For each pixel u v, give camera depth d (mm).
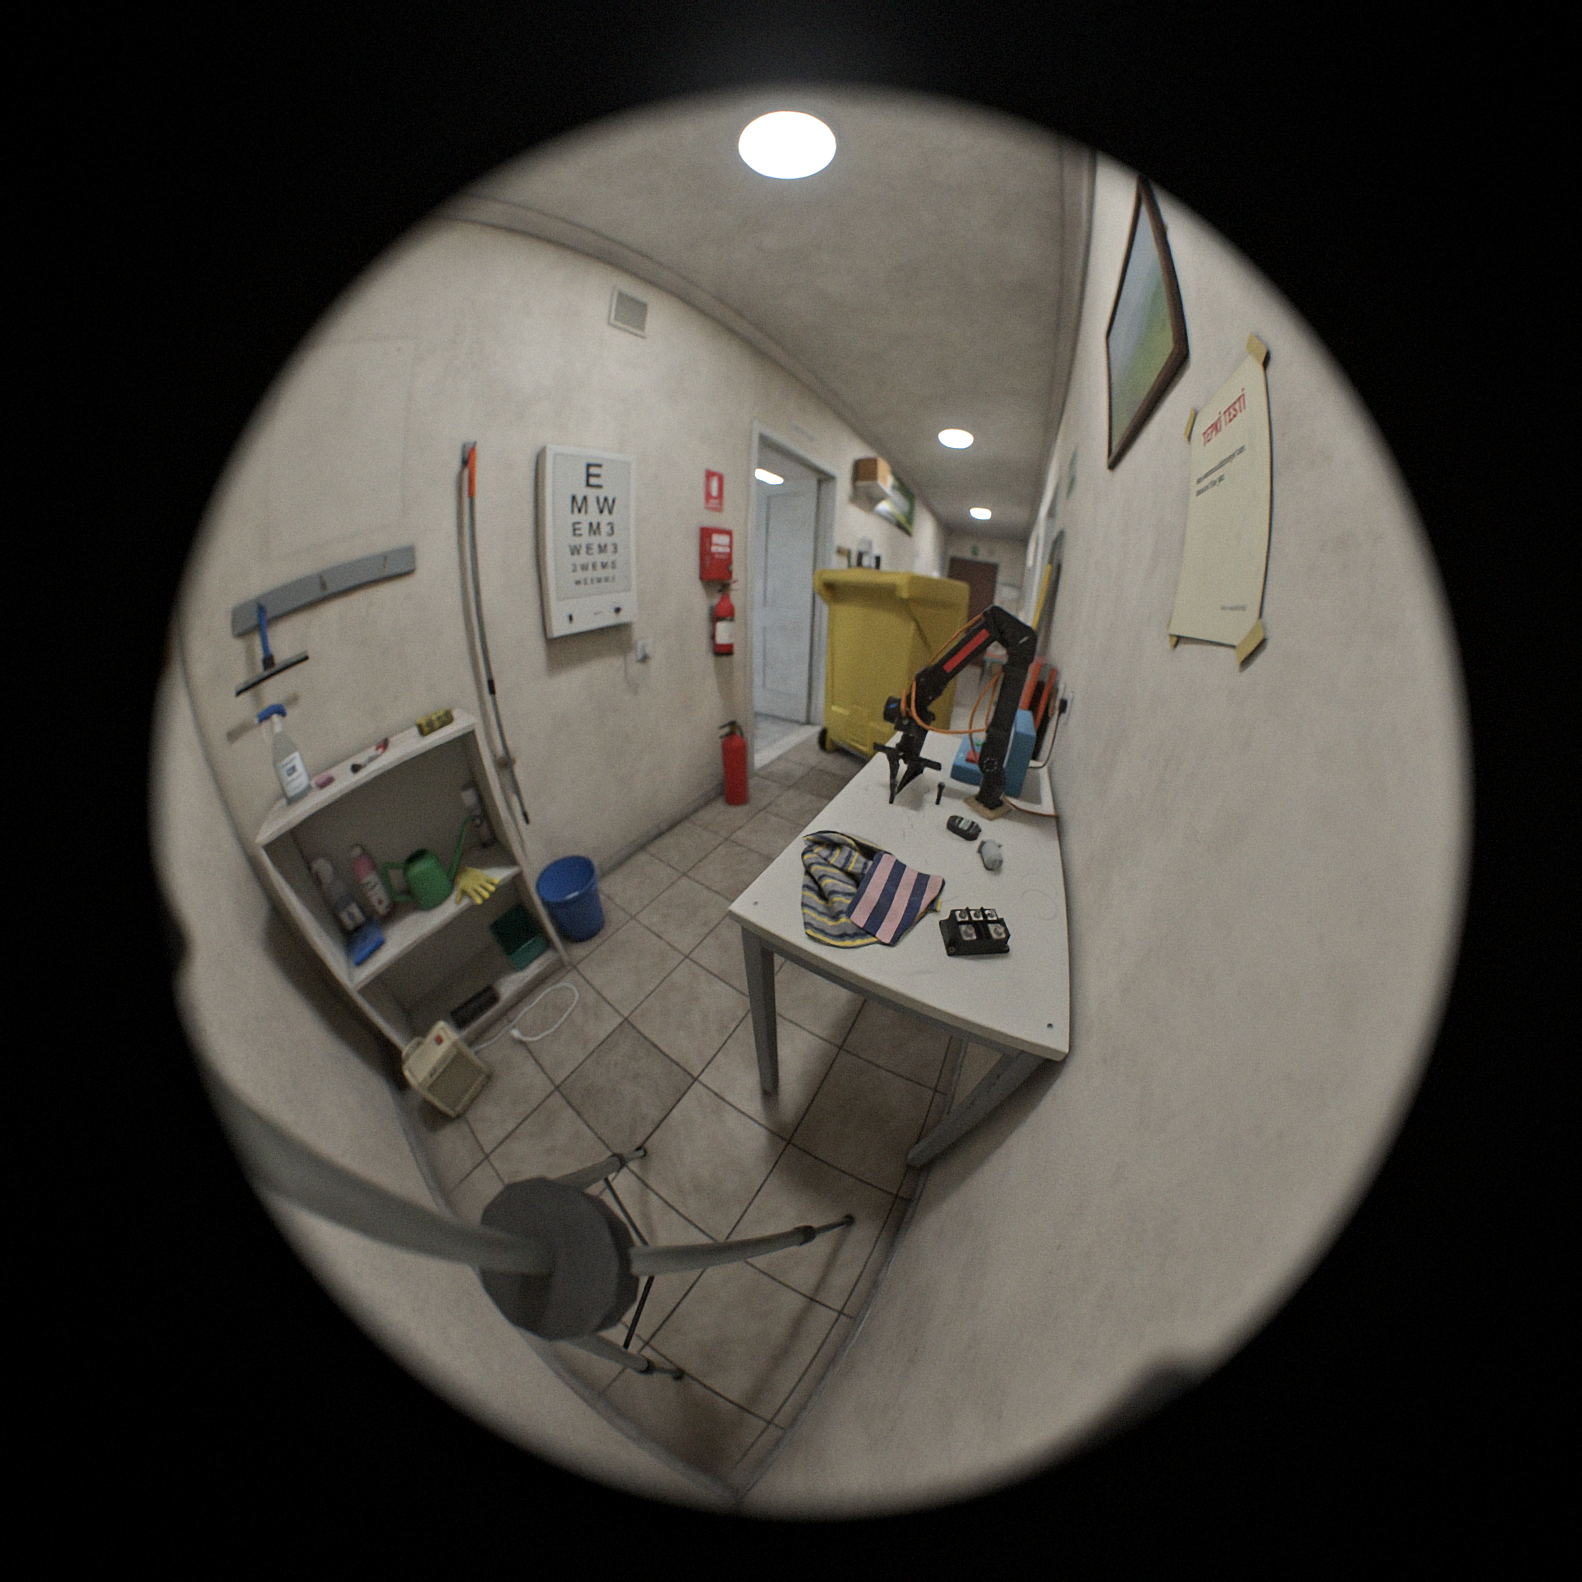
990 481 3211
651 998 1144
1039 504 3015
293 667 326
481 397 499
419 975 810
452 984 907
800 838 719
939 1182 570
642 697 1598
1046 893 601
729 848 1888
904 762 850
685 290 772
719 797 2306
